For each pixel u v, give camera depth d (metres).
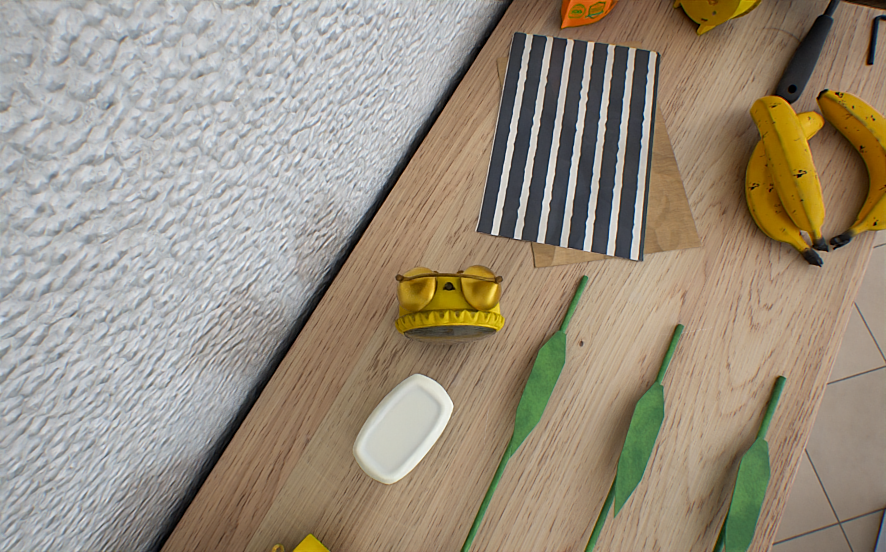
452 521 0.416
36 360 0.216
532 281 0.474
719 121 0.519
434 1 0.407
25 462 0.240
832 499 1.174
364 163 0.439
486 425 0.438
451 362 0.454
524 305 0.467
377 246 0.487
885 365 1.259
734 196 0.495
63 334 0.223
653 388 0.432
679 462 0.426
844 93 0.489
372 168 0.462
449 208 0.497
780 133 0.437
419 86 0.469
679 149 0.511
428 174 0.508
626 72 0.535
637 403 0.424
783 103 0.458
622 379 0.446
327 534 0.415
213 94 0.234
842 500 1.173
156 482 0.375
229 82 0.240
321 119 0.335
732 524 0.387
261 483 0.428
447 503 0.420
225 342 0.366
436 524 0.416
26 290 0.195
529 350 0.455
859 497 1.174
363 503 0.422
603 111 0.522
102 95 0.184
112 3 0.171
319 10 0.276
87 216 0.204
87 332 0.235
